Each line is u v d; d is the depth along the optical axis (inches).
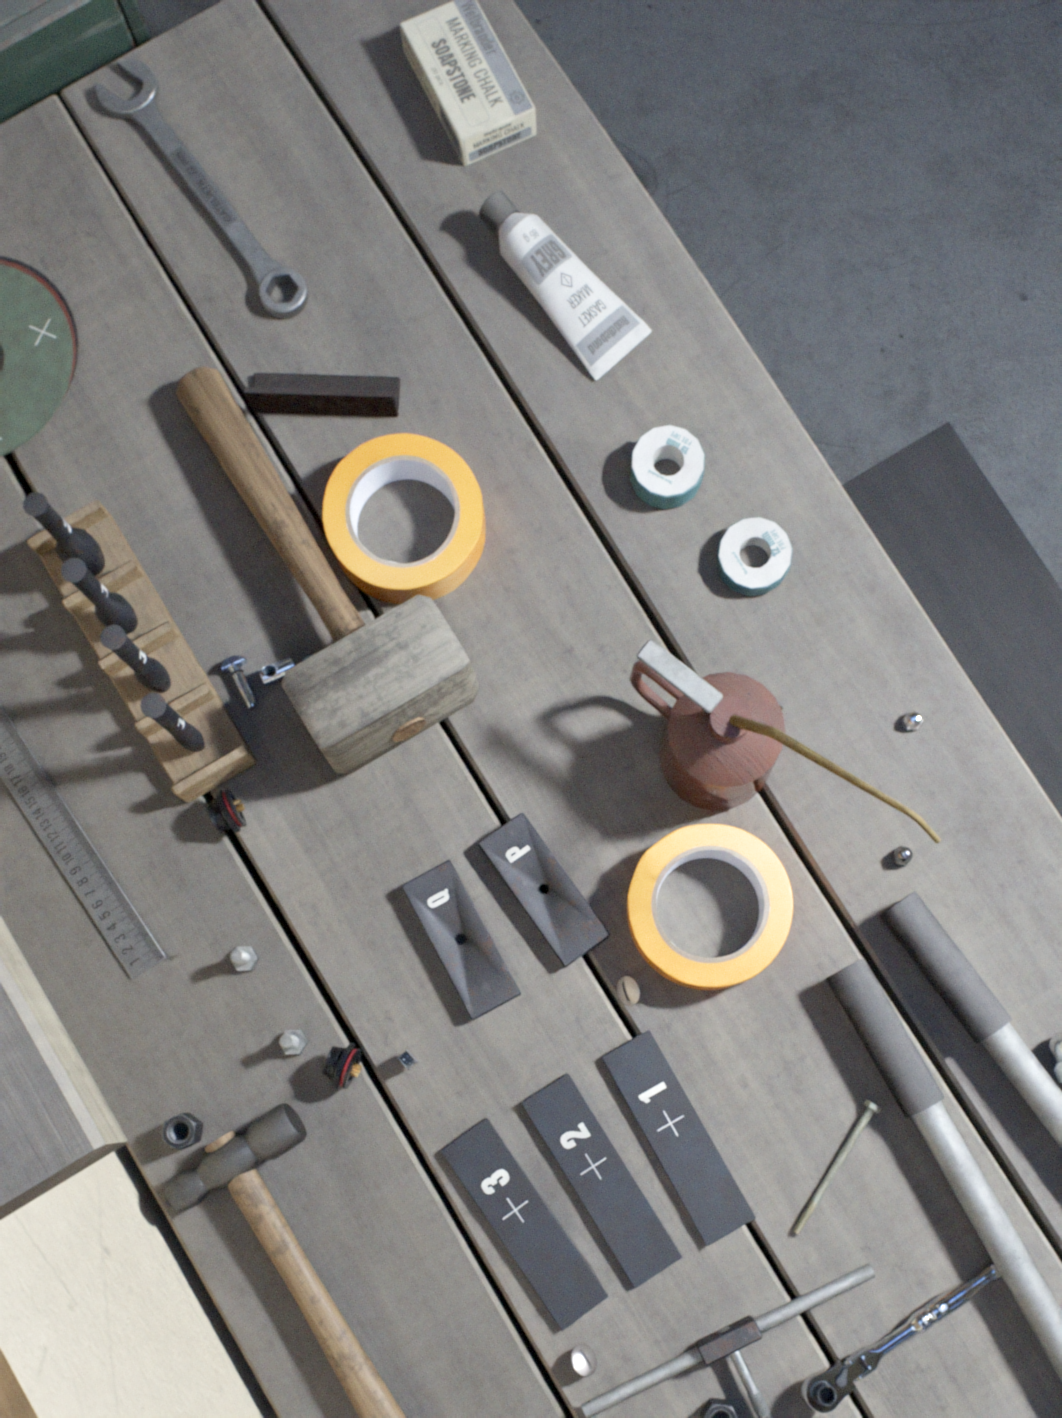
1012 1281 35.76
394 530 39.26
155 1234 37.11
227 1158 36.16
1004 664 74.02
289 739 38.59
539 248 38.80
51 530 35.76
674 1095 37.12
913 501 75.11
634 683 37.38
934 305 76.56
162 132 40.38
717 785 35.50
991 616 74.39
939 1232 36.96
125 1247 34.60
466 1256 36.96
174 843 38.28
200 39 41.04
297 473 39.50
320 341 39.92
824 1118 37.31
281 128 40.68
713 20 78.67
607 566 39.10
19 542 39.27
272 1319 36.82
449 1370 36.63
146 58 40.98
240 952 36.83
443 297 40.04
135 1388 30.51
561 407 39.62
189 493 39.40
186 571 39.14
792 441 39.46
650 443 38.54
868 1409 36.49
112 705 38.73
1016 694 73.84
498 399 39.68
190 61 40.96
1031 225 77.08
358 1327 36.78
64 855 38.15
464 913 37.48
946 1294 36.28
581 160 40.47
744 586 38.36
